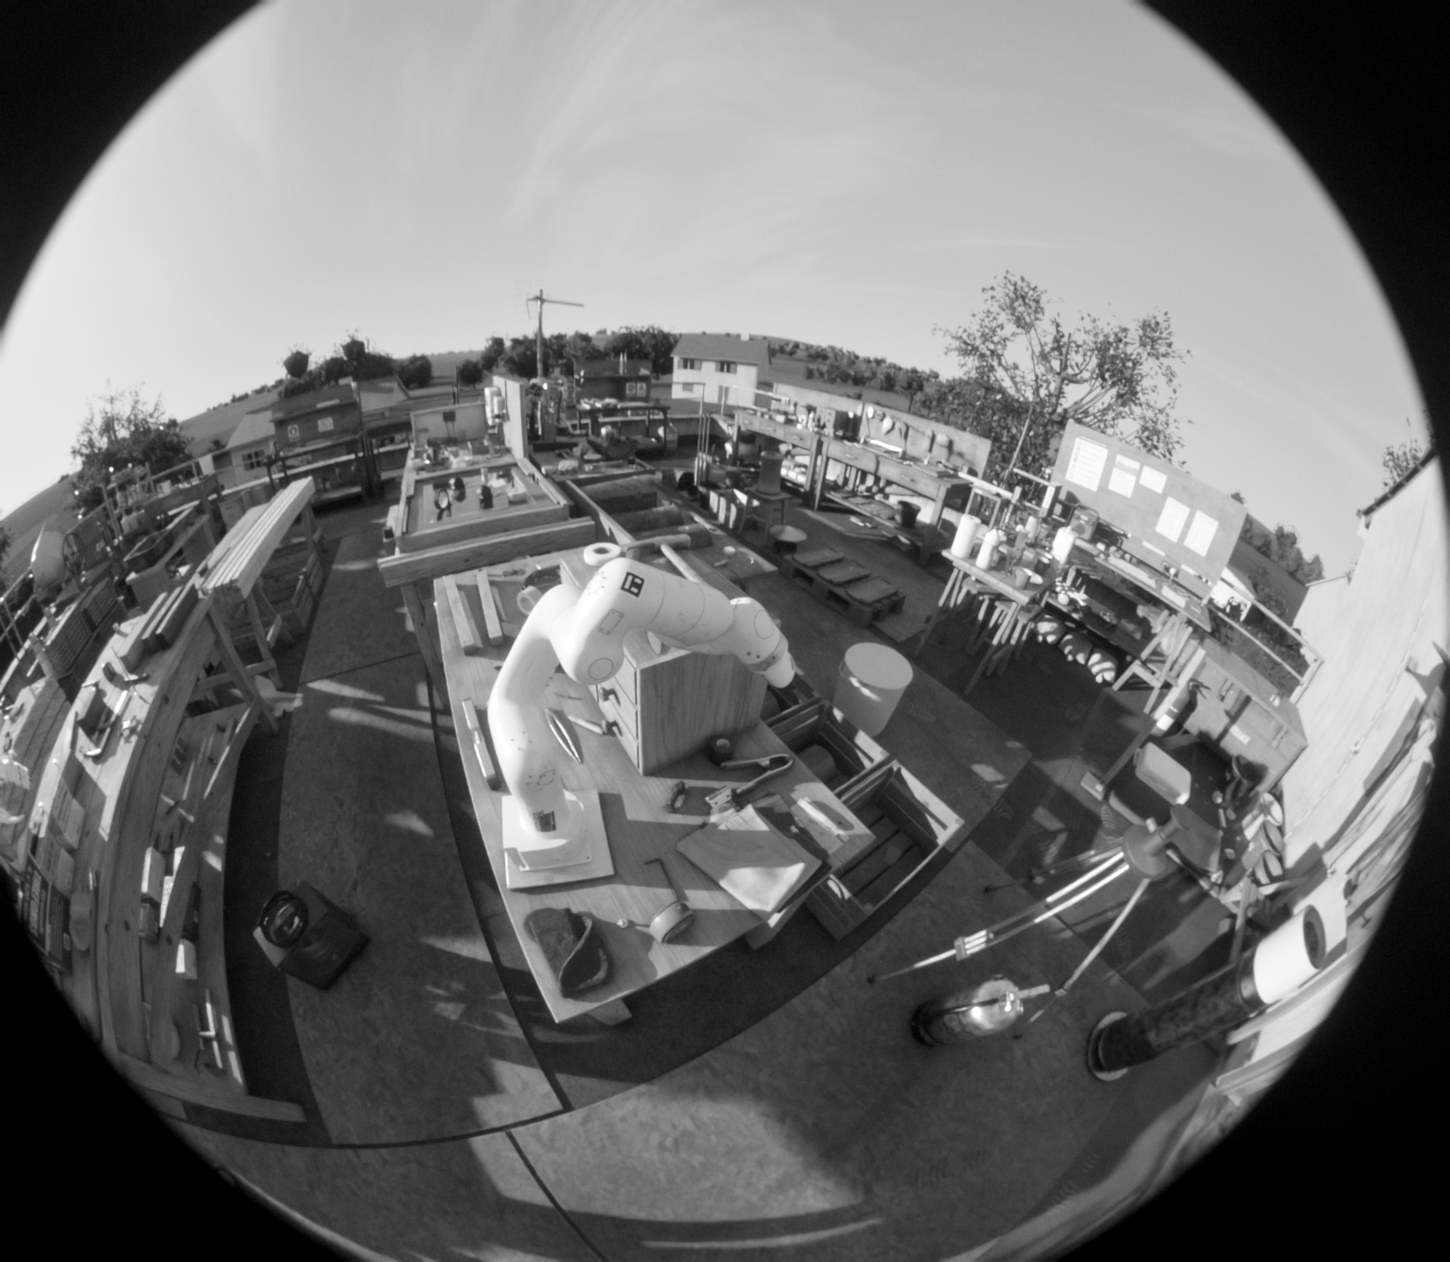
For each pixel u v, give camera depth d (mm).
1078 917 1118
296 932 706
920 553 3802
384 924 1037
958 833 1562
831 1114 669
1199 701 1783
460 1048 752
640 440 6185
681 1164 534
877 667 1955
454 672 1049
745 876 662
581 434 3521
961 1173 358
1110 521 2629
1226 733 1564
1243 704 1446
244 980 596
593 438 3483
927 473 3542
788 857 694
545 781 558
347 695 1917
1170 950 794
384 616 2546
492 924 1160
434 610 2267
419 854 1312
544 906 597
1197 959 671
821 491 4721
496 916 1189
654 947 561
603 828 731
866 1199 364
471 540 1719
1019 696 2347
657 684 733
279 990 650
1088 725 2103
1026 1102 522
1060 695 2354
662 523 2250
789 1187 449
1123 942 941
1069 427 2726
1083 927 1071
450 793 1584
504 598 1363
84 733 406
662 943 568
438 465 2553
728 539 2191
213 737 1227
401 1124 442
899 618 3016
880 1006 981
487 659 1107
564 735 924
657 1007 1002
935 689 2375
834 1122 643
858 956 1149
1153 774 1361
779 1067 827
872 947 1174
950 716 2184
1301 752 1005
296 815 1271
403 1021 766
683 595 533
